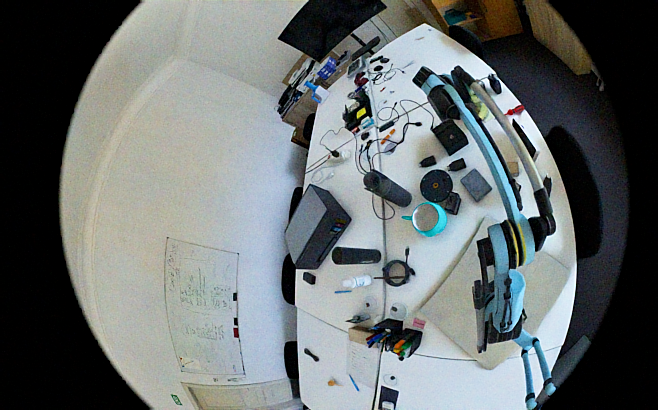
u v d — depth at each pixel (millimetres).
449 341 364
